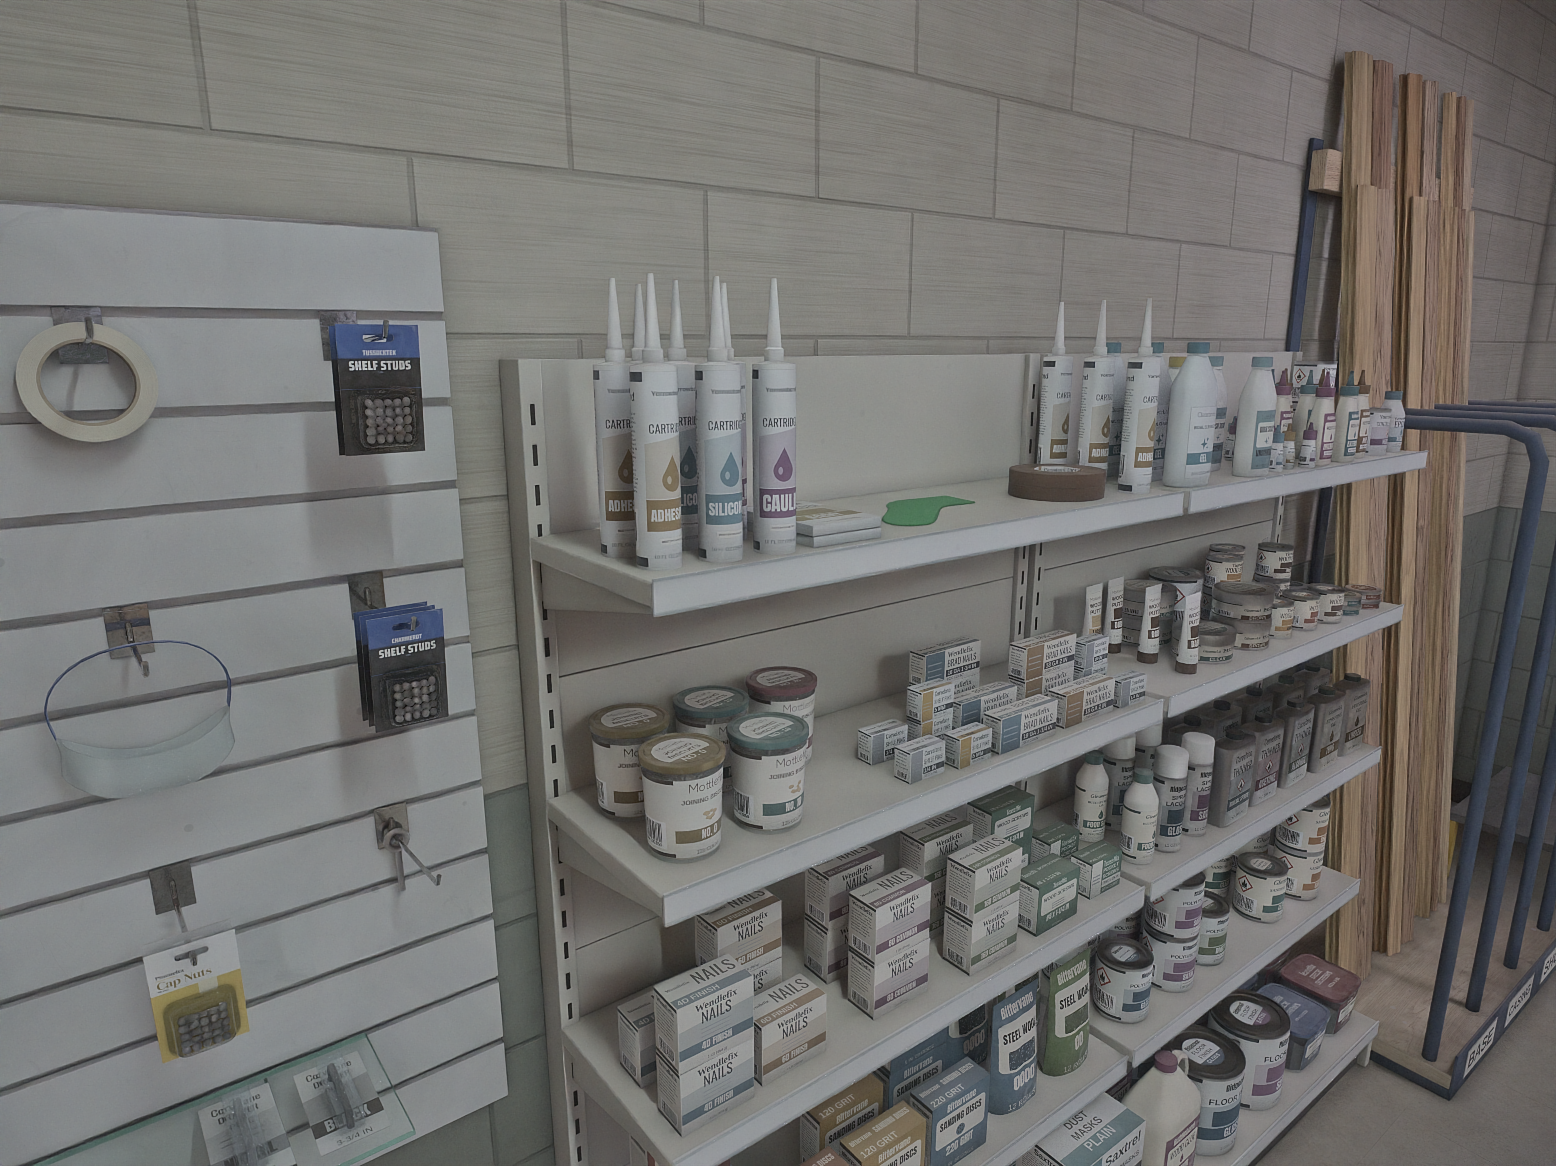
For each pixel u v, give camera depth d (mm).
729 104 1345
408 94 1093
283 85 1018
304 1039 1203
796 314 1483
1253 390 1728
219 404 1020
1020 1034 1689
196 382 1004
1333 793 2574
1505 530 3659
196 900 1097
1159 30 1891
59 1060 1041
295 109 1029
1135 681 1635
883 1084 1616
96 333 916
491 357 1208
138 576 1004
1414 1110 2343
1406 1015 2574
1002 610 1844
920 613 1704
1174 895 1965
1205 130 2047
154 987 952
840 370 1489
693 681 1429
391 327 970
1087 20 1759
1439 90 2697
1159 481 1711
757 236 1413
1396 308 2562
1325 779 2170
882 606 1643
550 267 1232
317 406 1088
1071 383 1663
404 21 1077
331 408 1097
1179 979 2005
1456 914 2311
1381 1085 2423
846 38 1444
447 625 1217
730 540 1073
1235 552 2164
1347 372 2390
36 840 992
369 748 1186
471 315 1183
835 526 1164
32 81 895
